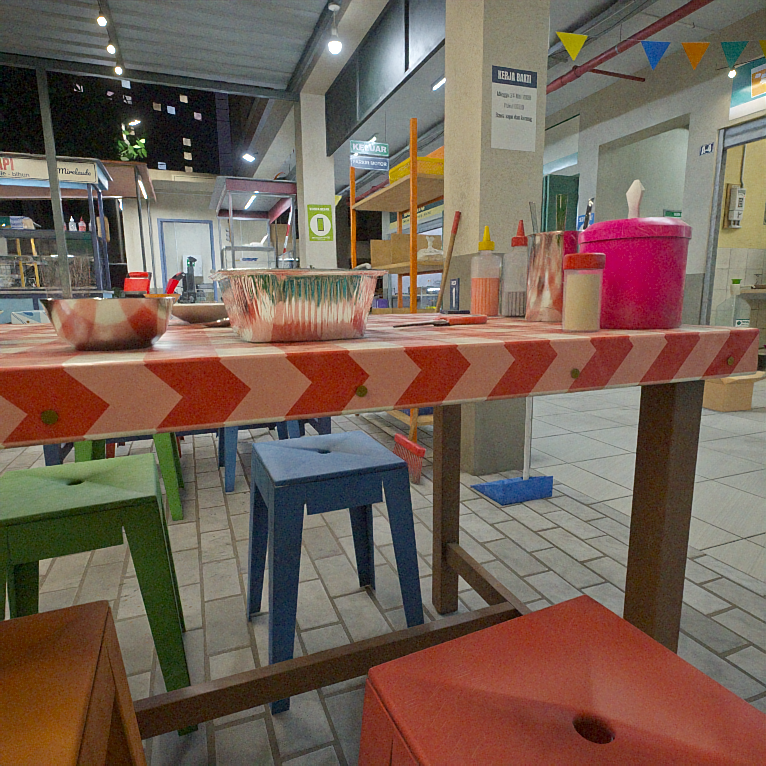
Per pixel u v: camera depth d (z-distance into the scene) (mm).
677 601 657
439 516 1210
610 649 474
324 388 401
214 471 2298
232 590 1362
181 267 10205
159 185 7887
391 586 1372
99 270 4608
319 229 4835
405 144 7406
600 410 3395
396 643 873
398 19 3099
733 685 1012
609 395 3886
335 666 837
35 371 329
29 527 784
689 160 4605
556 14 4005
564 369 485
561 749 371
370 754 449
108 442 2256
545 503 1901
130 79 4167
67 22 3522
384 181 9051
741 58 4125
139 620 1239
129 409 352
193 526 1747
